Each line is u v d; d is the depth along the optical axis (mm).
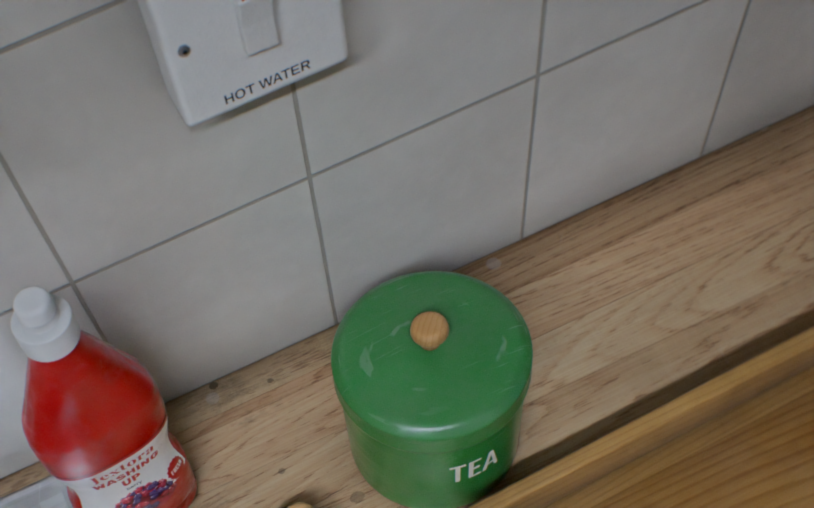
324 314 674
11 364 581
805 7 624
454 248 676
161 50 418
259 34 422
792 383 612
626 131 650
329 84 509
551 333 664
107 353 500
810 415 601
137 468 567
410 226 635
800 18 631
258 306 636
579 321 666
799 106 714
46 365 475
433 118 562
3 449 645
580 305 672
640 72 607
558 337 662
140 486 583
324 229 601
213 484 648
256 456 653
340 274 645
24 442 648
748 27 616
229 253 582
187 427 671
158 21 403
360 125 542
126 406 518
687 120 669
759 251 671
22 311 447
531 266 692
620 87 610
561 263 690
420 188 608
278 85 456
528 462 623
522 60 555
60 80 441
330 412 660
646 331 655
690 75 630
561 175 659
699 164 713
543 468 571
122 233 533
